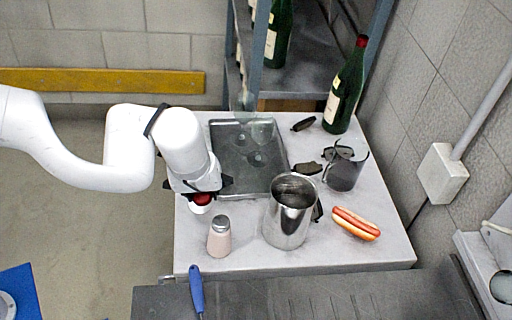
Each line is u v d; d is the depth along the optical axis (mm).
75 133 2351
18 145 544
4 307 894
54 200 2016
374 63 1297
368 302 858
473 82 838
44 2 1905
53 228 1907
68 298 1686
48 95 2283
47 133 536
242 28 1561
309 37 1572
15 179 2075
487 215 800
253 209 1028
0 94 520
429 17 992
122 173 574
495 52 772
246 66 1385
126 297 1721
